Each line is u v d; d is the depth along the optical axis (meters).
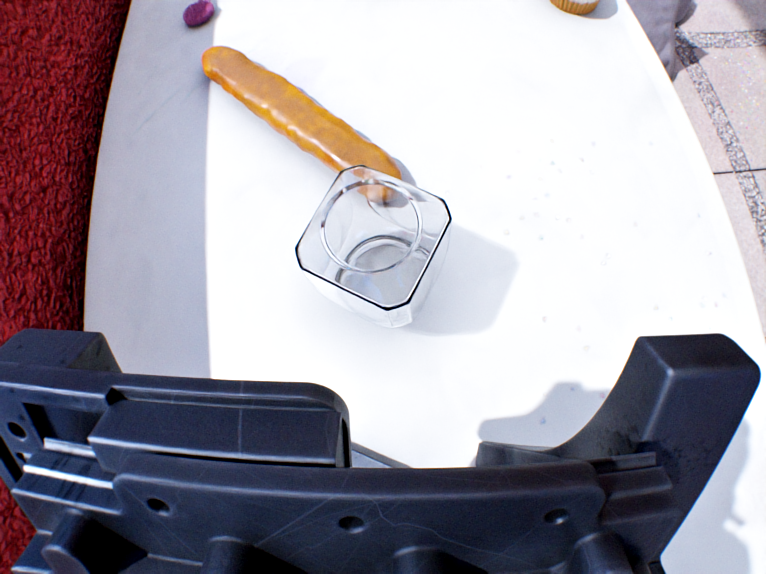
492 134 0.373
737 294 0.319
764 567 0.263
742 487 0.280
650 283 0.330
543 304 0.333
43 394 0.051
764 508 0.273
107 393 0.051
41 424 0.055
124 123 0.415
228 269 0.362
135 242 0.377
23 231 0.318
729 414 0.059
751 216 1.100
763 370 0.301
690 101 1.213
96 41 0.434
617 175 0.355
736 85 1.219
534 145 0.368
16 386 0.050
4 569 0.238
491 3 0.415
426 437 0.316
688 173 0.350
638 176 0.353
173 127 0.406
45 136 0.351
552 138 0.368
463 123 0.378
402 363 0.331
